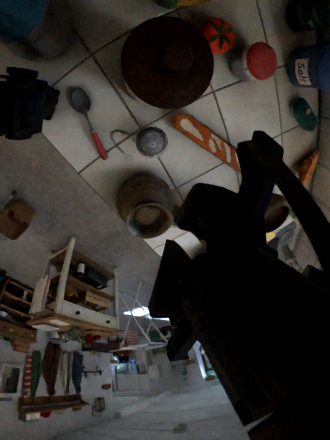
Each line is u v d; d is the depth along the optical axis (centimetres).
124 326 421.1
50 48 12.3
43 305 98.1
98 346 266.9
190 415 173.7
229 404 175.5
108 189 33.5
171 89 13.6
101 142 26.7
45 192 119.4
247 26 15.3
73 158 27.4
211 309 5.4
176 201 39.1
